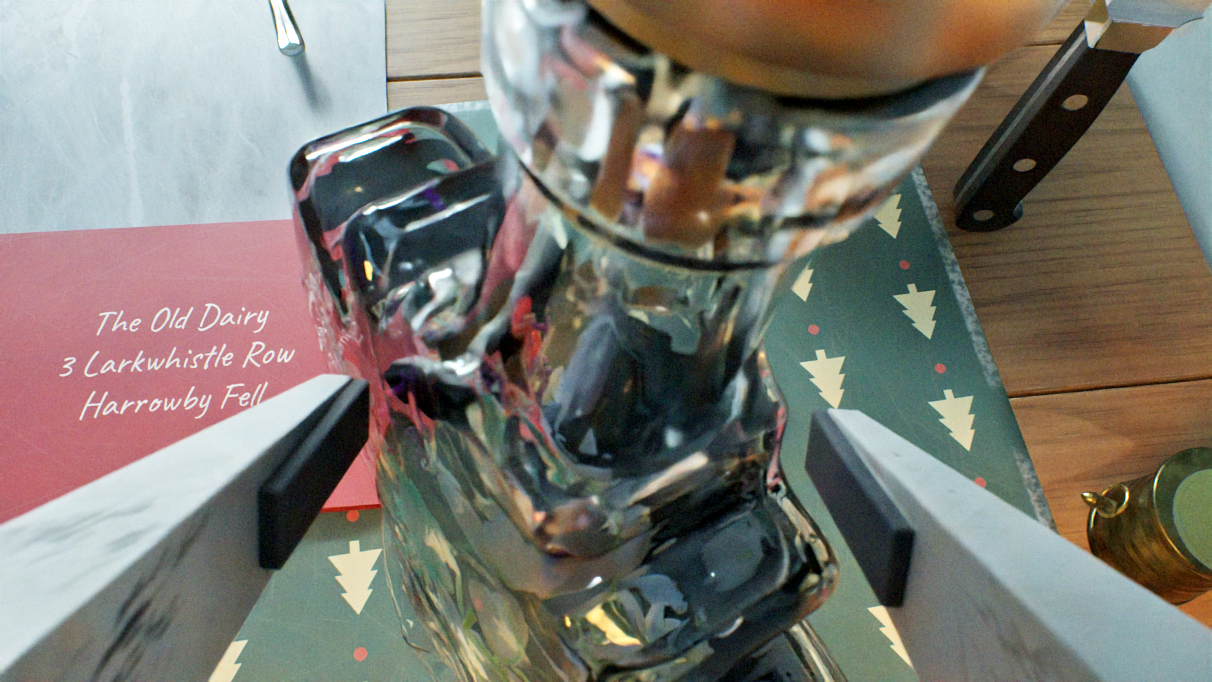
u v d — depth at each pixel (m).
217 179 0.372
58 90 0.386
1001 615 0.063
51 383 0.326
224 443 0.081
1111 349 0.361
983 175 0.352
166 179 0.370
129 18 0.404
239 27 0.405
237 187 0.370
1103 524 0.319
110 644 0.055
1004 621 0.063
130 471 0.072
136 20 0.404
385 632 0.302
